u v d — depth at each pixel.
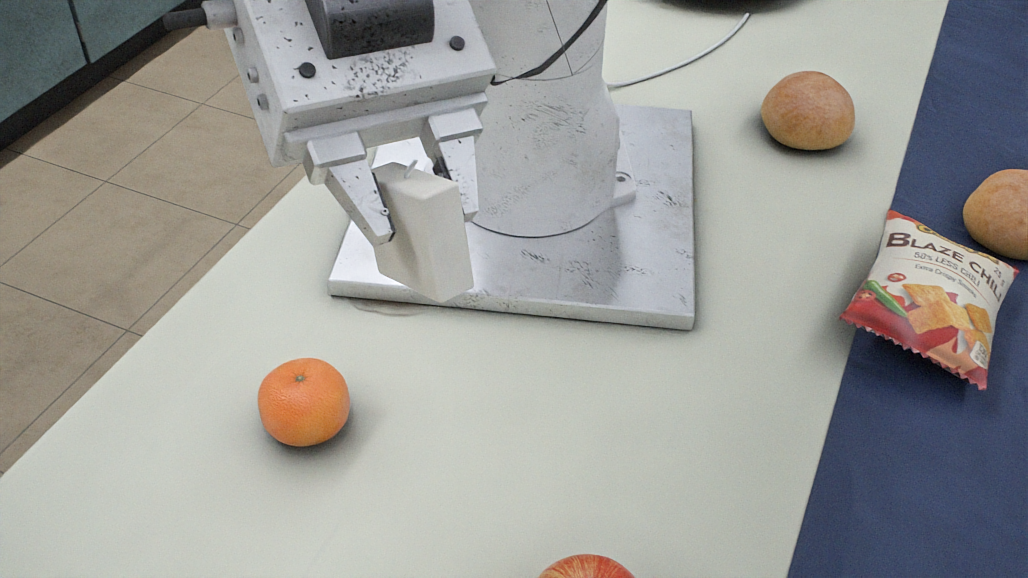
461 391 0.746
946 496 0.686
